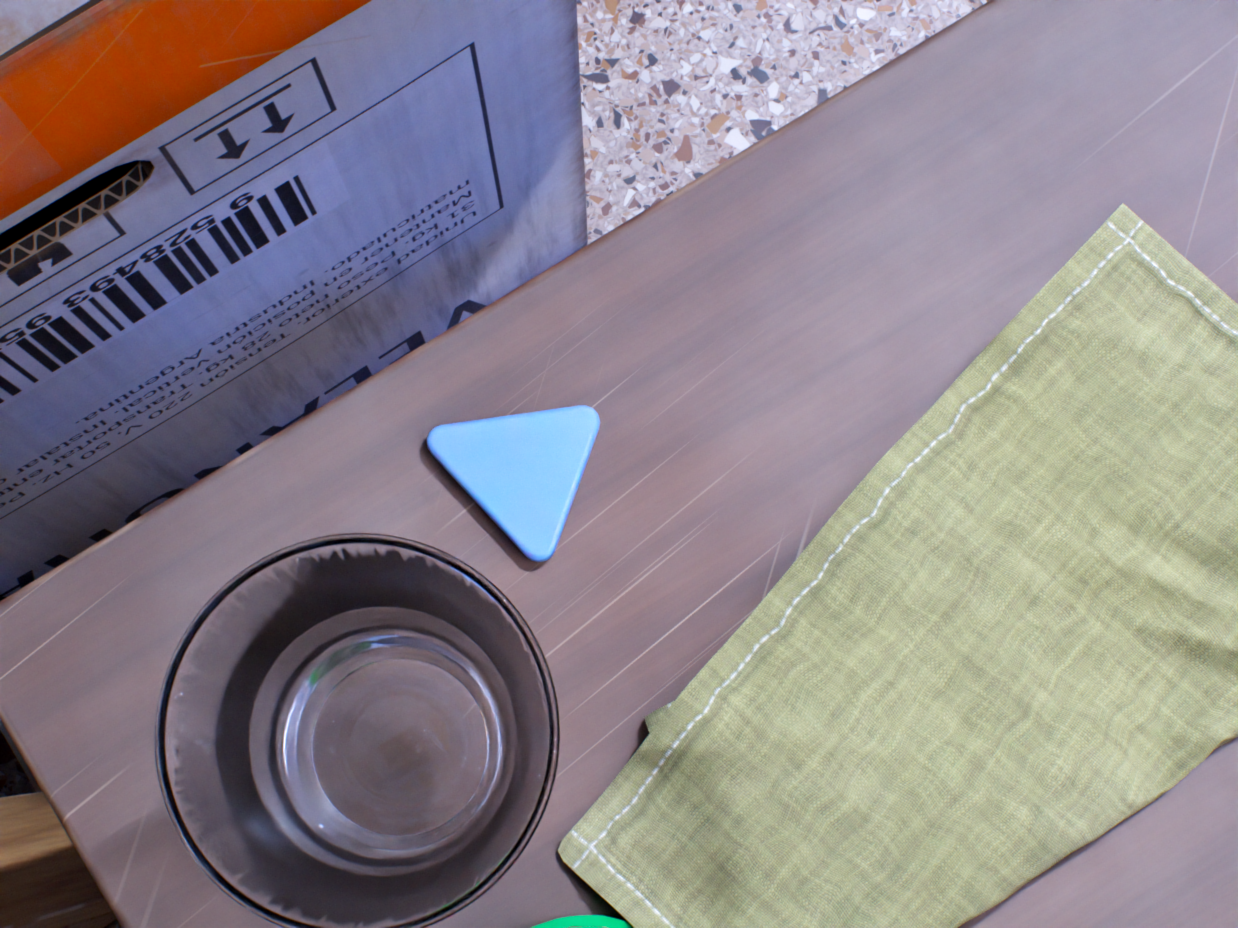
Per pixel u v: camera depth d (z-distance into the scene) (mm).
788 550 583
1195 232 593
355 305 999
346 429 587
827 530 578
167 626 581
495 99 852
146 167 723
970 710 567
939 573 572
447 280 1061
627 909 564
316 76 723
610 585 582
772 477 585
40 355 816
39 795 867
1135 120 597
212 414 1021
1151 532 573
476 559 583
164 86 664
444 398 588
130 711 578
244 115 719
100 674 579
